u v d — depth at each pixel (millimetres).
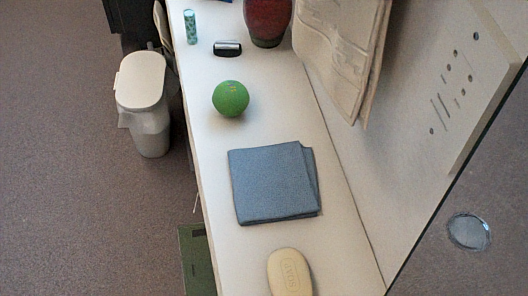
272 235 780
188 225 1641
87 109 1894
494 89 389
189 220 1651
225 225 788
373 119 674
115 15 1904
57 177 1734
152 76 1600
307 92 938
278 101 926
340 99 630
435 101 481
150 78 1595
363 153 736
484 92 402
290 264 723
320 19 628
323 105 896
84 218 1652
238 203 796
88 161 1771
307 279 713
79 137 1825
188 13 950
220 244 770
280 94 935
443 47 450
